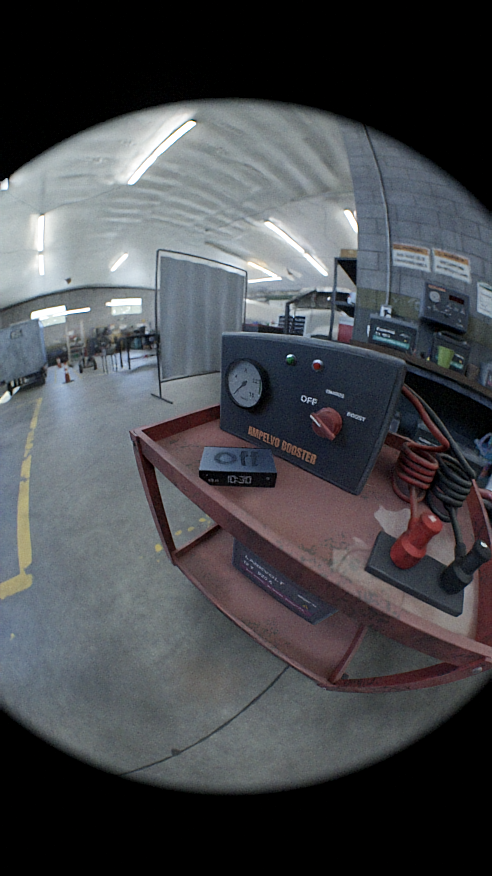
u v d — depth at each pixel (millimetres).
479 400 569
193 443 381
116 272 7672
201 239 5290
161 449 296
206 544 646
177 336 2236
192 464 325
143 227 3924
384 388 188
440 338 691
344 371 217
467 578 83
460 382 619
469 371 633
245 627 386
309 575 149
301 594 382
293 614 434
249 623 418
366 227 853
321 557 186
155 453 297
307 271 7386
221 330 2619
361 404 216
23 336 2985
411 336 837
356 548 190
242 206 3120
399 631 89
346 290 4416
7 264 2231
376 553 169
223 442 388
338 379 226
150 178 1632
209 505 228
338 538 205
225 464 284
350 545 195
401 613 92
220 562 589
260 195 2543
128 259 6380
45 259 3471
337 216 2720
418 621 80
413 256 739
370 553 182
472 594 87
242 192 2471
